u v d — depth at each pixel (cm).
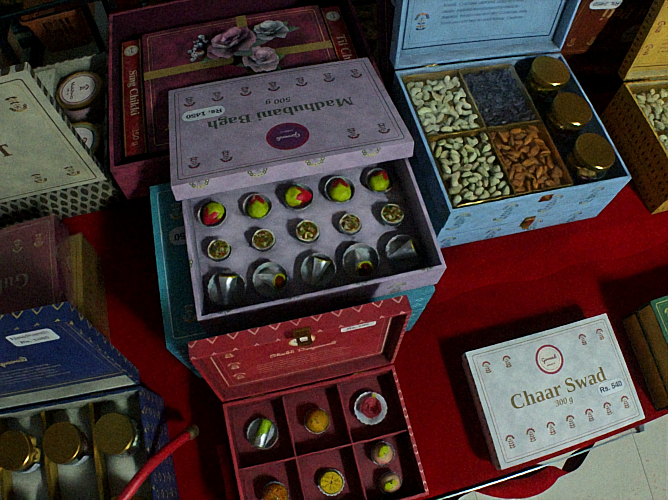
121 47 97.8
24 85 61.0
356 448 80.9
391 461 79.1
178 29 96.7
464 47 89.7
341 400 80.7
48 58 218.1
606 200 86.5
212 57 90.2
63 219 104.2
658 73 93.5
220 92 85.2
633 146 94.3
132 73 94.8
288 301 68.4
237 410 82.7
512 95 87.7
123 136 88.8
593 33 93.3
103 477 74.5
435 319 98.0
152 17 99.8
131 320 95.9
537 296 100.5
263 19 98.2
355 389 84.8
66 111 98.2
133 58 96.5
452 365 94.5
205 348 61.7
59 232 83.7
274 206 80.5
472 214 78.6
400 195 82.0
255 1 103.0
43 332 60.2
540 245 90.4
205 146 76.5
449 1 80.1
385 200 81.6
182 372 92.3
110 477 76.4
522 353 89.5
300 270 76.3
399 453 80.7
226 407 79.1
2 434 72.3
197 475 85.1
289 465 79.5
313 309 73.8
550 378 87.7
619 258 104.6
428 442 88.7
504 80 89.7
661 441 157.4
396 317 70.1
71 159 80.0
